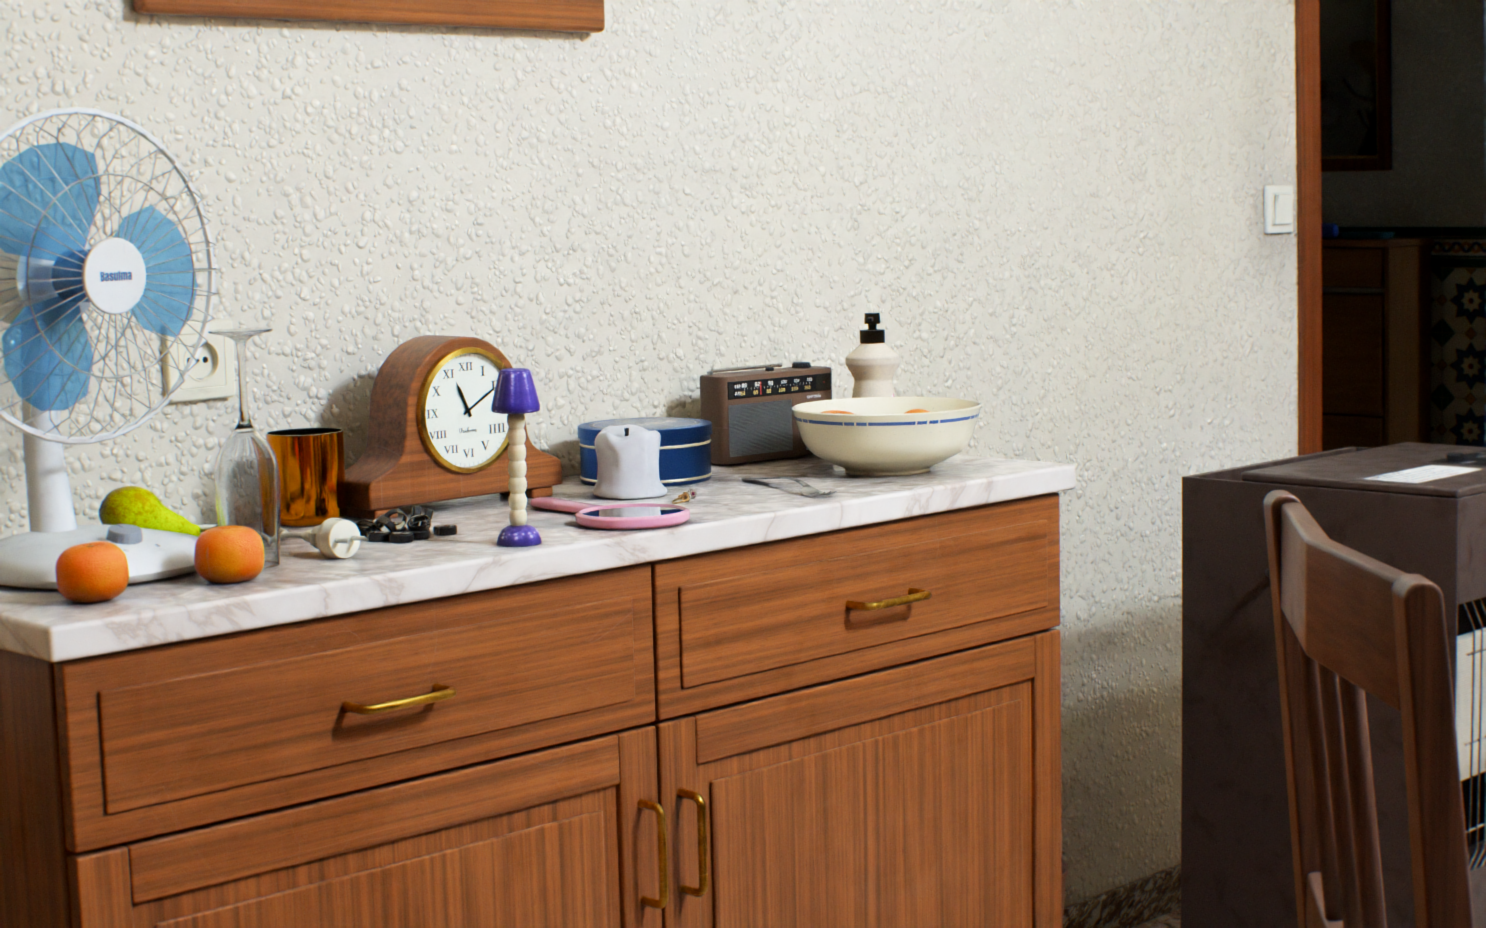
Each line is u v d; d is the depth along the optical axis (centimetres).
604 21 276.4
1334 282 715.1
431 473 248.2
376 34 257.2
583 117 278.7
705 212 293.5
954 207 326.4
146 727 194.0
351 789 209.6
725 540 238.7
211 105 243.2
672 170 289.1
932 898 267.1
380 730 211.0
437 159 264.1
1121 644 359.9
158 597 199.5
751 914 246.6
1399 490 283.1
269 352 250.2
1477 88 704.7
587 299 280.9
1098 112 348.0
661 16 286.3
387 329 260.8
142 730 193.8
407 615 212.8
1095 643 355.3
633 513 236.9
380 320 260.1
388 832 212.7
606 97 281.0
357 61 255.6
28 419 215.1
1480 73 703.5
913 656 261.8
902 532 259.2
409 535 228.1
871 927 260.1
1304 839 166.3
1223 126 370.9
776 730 247.3
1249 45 374.8
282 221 250.3
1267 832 301.3
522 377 222.3
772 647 245.5
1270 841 301.1
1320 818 154.5
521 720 222.4
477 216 268.6
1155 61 357.2
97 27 233.2
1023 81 335.3
